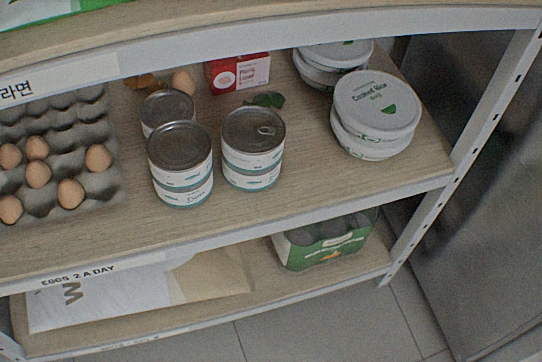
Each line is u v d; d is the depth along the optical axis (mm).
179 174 560
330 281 971
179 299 864
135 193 633
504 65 548
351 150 691
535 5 443
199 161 569
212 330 1022
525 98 634
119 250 580
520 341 741
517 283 735
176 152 574
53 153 619
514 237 727
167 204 624
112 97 736
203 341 1004
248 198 646
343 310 1079
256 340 1018
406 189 703
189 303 913
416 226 878
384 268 1013
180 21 332
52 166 607
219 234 624
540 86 596
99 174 614
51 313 801
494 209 770
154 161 563
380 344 1035
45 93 330
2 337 713
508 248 748
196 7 340
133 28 321
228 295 894
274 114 624
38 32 313
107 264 583
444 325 1009
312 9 366
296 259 902
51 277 561
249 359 990
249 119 616
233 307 918
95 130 666
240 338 1018
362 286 1120
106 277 826
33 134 661
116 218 607
